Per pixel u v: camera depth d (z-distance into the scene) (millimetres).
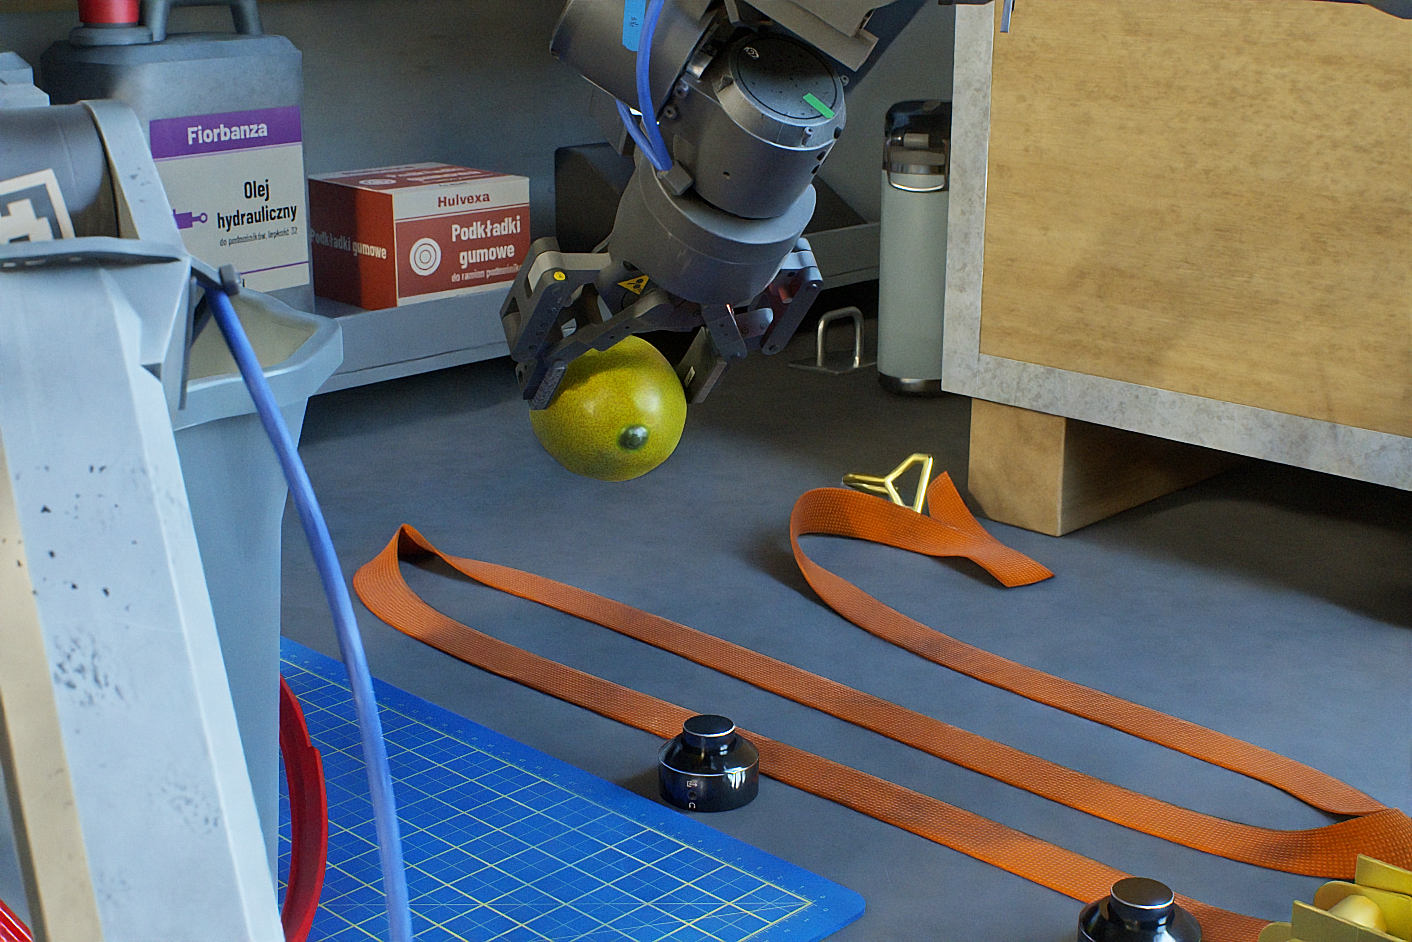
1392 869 808
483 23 2049
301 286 1660
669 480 1494
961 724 1056
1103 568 1303
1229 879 891
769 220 812
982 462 1394
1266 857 907
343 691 1088
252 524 729
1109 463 1392
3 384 434
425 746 1018
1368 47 1131
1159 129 1236
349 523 1388
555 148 2155
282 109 1610
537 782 977
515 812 945
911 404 1721
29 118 501
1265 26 1172
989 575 1288
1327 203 1167
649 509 1423
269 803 793
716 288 824
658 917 849
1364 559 1323
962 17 1322
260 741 771
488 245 1775
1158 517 1410
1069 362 1319
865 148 2233
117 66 1496
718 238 799
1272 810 958
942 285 1704
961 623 1203
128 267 467
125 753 420
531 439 1604
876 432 1630
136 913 411
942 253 1695
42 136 496
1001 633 1187
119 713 422
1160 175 1242
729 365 942
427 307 1568
